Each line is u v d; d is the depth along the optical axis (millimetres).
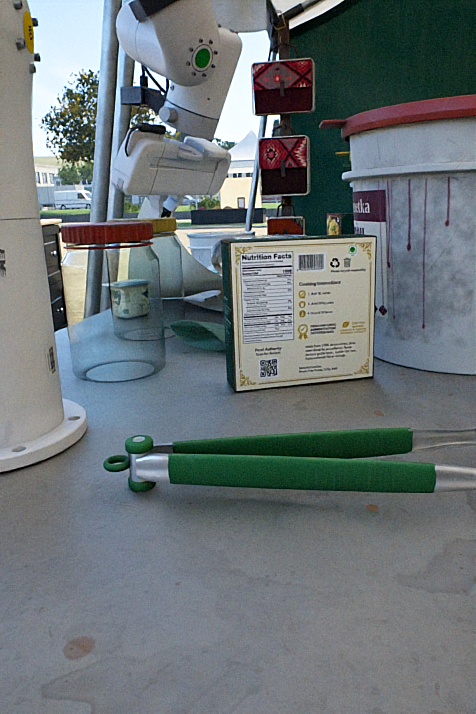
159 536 277
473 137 447
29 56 344
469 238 472
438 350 512
